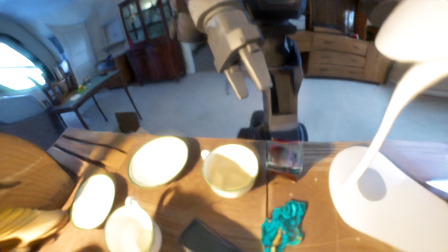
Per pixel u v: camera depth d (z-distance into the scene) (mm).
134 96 2545
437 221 130
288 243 164
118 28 2656
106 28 2657
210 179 239
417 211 136
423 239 120
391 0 229
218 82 2460
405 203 142
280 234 177
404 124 1099
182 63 2747
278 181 250
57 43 2823
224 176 264
